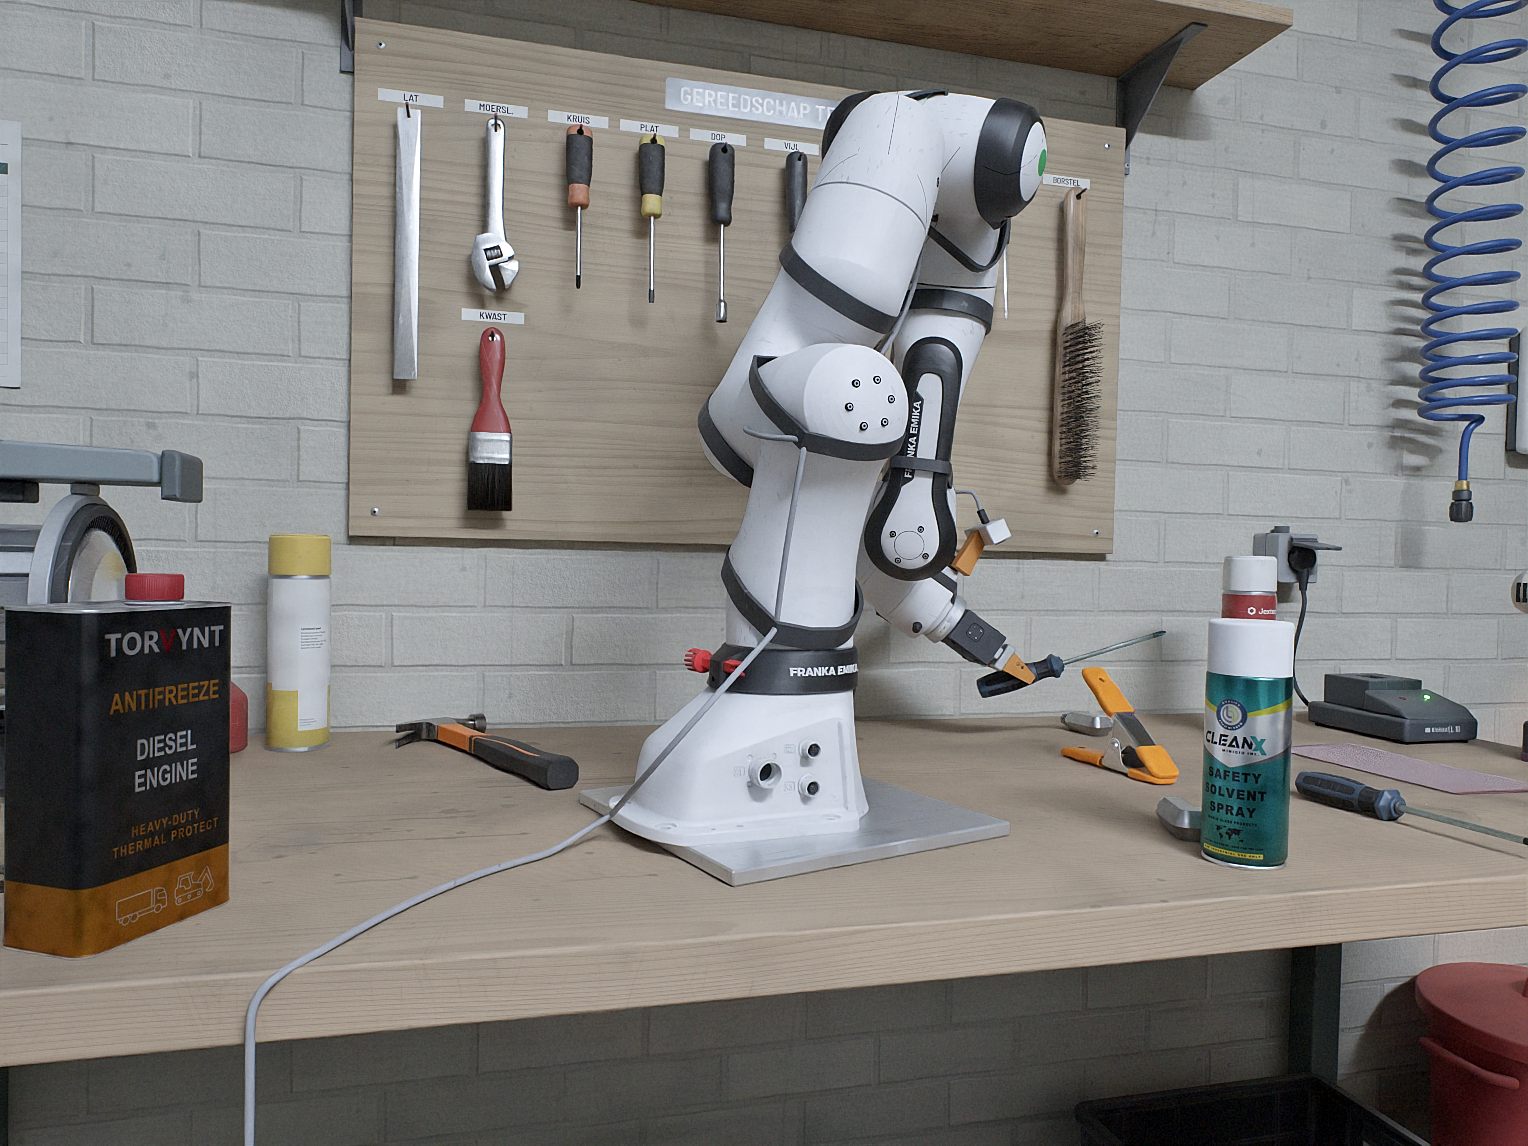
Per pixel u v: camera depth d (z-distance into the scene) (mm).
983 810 938
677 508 1341
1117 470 1529
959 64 1446
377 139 1235
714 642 1379
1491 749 1312
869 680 1438
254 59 1216
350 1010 564
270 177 1225
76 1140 1201
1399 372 1656
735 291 1353
